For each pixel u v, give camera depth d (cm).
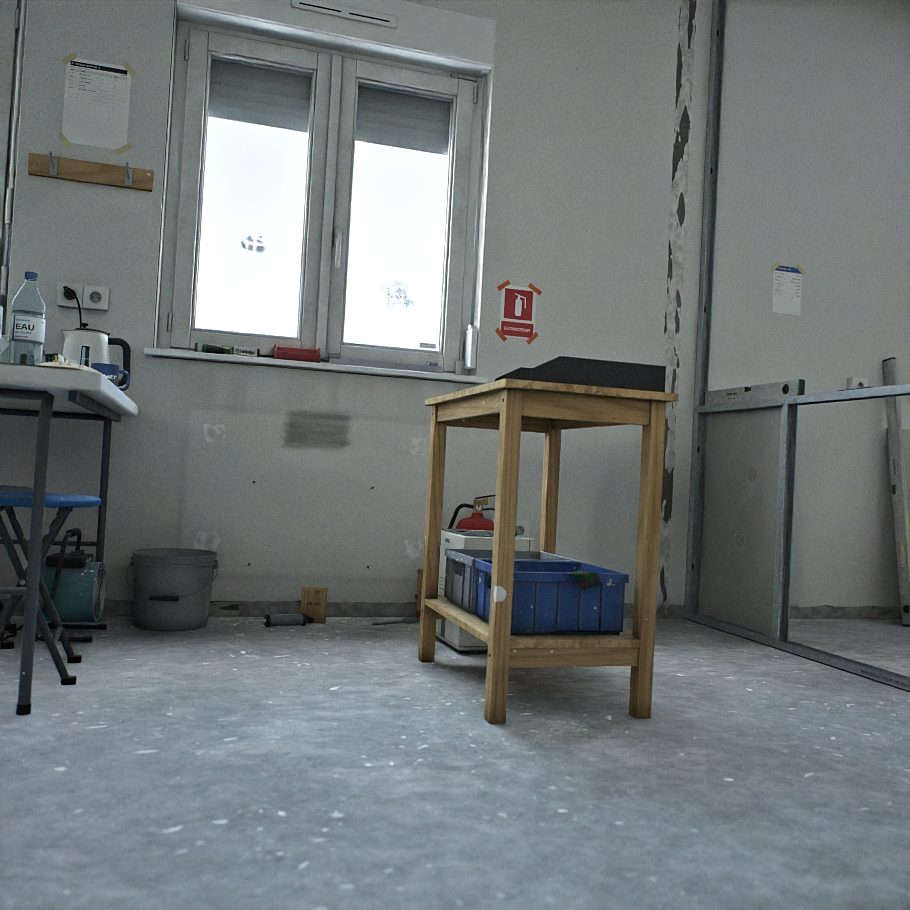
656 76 365.0
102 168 299.8
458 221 347.8
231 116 327.2
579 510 353.0
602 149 357.4
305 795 147.1
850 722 213.2
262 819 136.2
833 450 389.1
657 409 208.2
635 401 207.0
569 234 352.8
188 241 317.8
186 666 234.2
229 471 313.3
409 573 332.2
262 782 152.0
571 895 116.8
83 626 275.8
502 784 157.4
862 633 351.9
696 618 356.8
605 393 200.9
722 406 347.9
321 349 329.9
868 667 271.8
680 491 366.5
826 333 388.6
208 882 115.0
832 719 215.2
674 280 366.4
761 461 329.5
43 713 185.3
